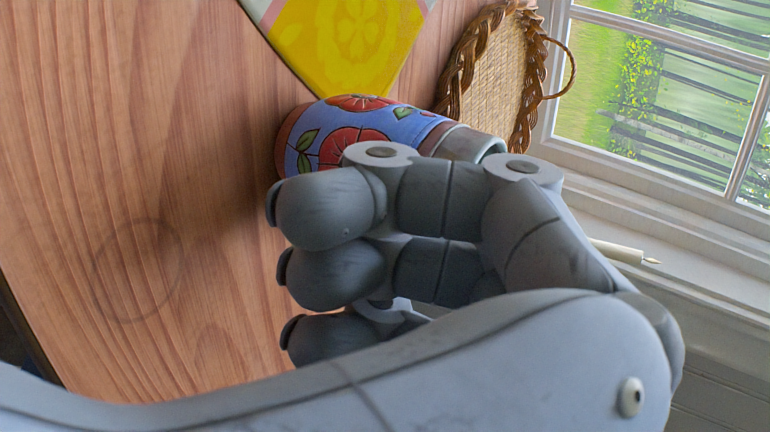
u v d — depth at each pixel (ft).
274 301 1.177
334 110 0.897
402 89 1.352
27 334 0.639
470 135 0.817
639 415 0.208
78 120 0.619
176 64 0.736
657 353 0.234
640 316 0.253
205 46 0.771
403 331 0.581
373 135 0.842
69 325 0.698
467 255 0.547
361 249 0.534
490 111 1.927
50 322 0.663
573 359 0.206
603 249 1.978
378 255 0.544
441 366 0.200
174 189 0.820
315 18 0.963
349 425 0.169
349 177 0.464
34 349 0.656
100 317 0.753
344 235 0.457
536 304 0.236
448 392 0.186
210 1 0.743
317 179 0.450
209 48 0.780
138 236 0.782
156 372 0.904
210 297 0.982
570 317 0.227
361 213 0.465
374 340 0.575
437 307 2.973
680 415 2.234
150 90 0.712
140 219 0.776
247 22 0.828
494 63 1.816
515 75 2.091
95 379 0.770
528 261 0.365
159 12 0.671
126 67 0.659
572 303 0.237
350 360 0.212
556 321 0.223
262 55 0.888
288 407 0.176
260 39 0.869
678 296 1.953
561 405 0.190
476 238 0.493
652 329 0.250
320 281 0.499
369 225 0.482
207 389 1.058
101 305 0.749
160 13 0.673
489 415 0.180
